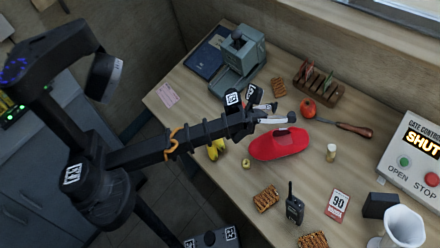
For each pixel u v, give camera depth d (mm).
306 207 908
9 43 1429
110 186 676
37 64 545
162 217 1854
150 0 1915
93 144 717
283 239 874
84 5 1618
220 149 1074
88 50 596
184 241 1564
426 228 793
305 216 894
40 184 1410
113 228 646
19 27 1433
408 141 848
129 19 1859
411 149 842
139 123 2301
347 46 1025
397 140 867
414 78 890
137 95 2168
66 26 584
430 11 873
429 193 804
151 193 1974
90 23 1684
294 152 1007
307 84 1124
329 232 851
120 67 649
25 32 1460
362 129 972
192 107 1272
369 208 795
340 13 971
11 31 1391
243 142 1102
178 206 1867
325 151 994
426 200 807
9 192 1311
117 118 2118
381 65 958
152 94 1388
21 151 1274
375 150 950
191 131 706
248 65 1198
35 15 1462
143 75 2132
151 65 2149
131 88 2100
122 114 2137
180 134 708
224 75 1287
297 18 1142
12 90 524
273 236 886
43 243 1571
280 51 1321
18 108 1329
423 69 851
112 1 1727
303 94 1153
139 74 2101
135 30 1925
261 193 954
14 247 1448
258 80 1258
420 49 805
